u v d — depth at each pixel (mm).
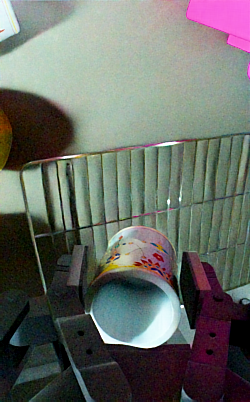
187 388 98
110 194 440
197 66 425
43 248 420
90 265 469
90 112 381
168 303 188
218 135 462
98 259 472
